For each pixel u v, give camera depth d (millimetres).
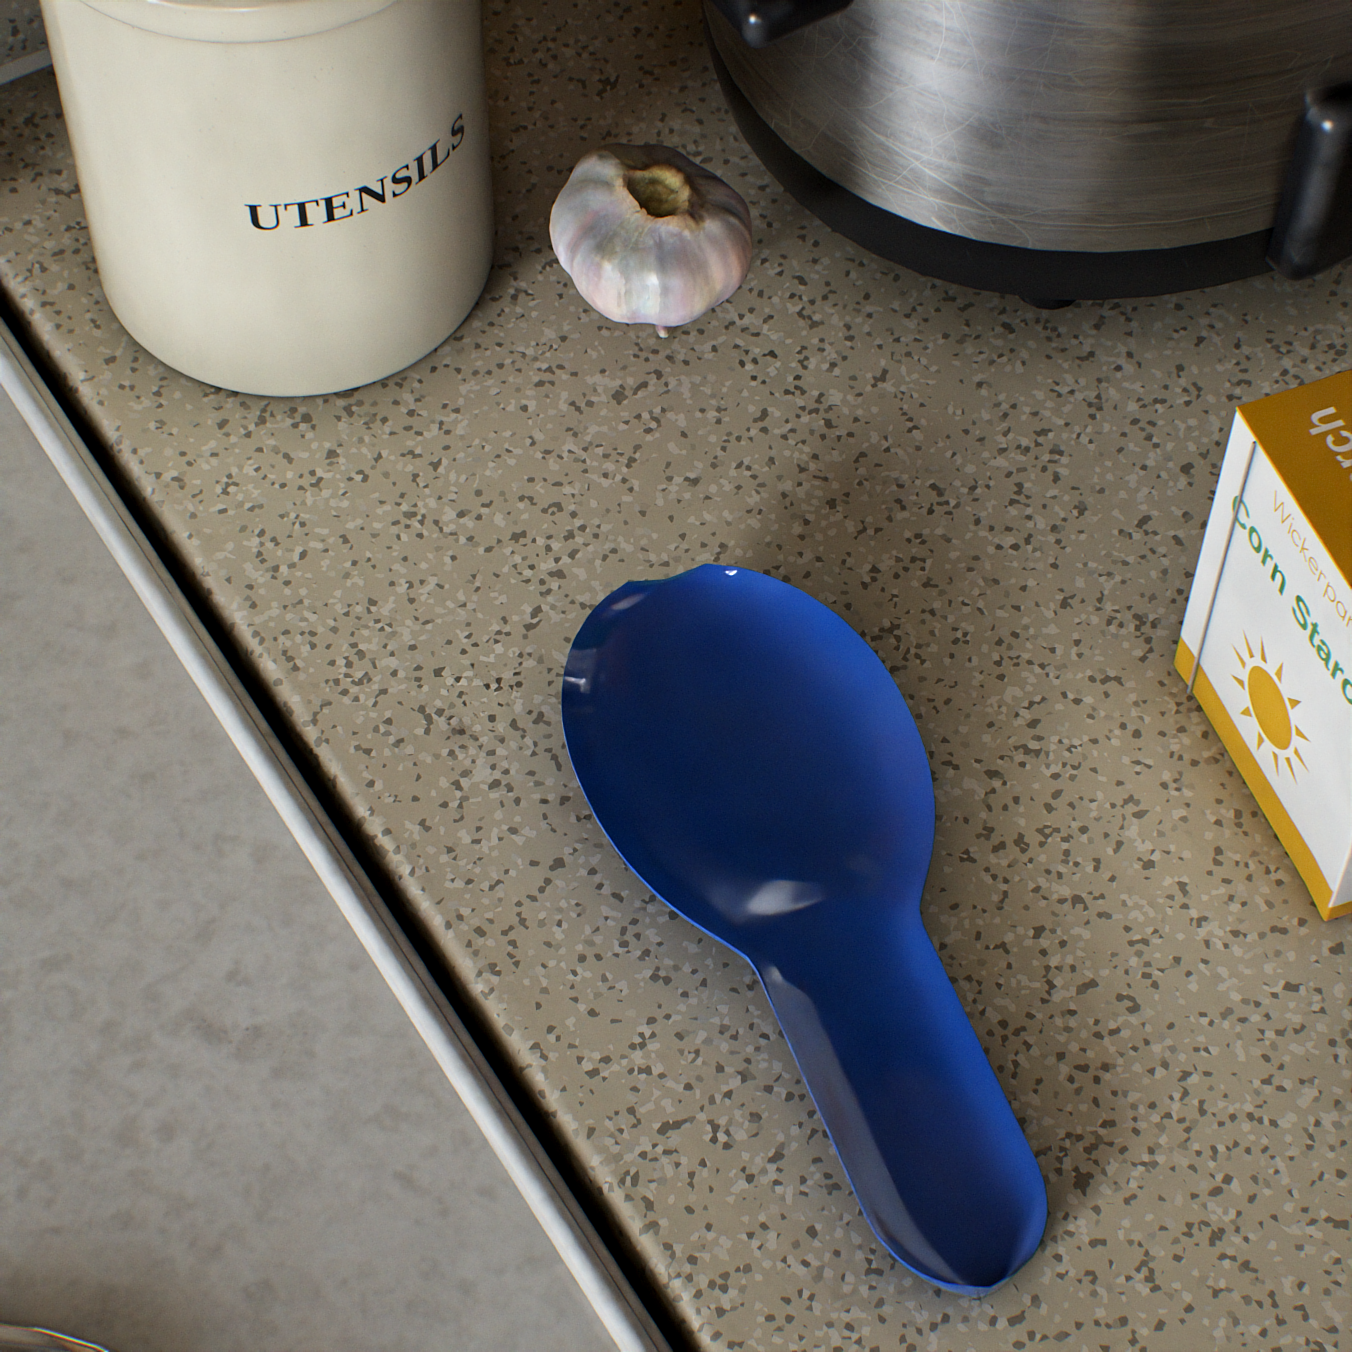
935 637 906
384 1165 817
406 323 939
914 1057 825
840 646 891
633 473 937
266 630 905
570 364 959
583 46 1031
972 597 914
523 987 843
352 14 828
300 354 933
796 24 868
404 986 841
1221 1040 837
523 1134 822
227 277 906
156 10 820
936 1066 824
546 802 874
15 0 1002
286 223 886
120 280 939
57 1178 814
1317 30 872
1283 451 798
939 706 893
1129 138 893
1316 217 924
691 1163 816
